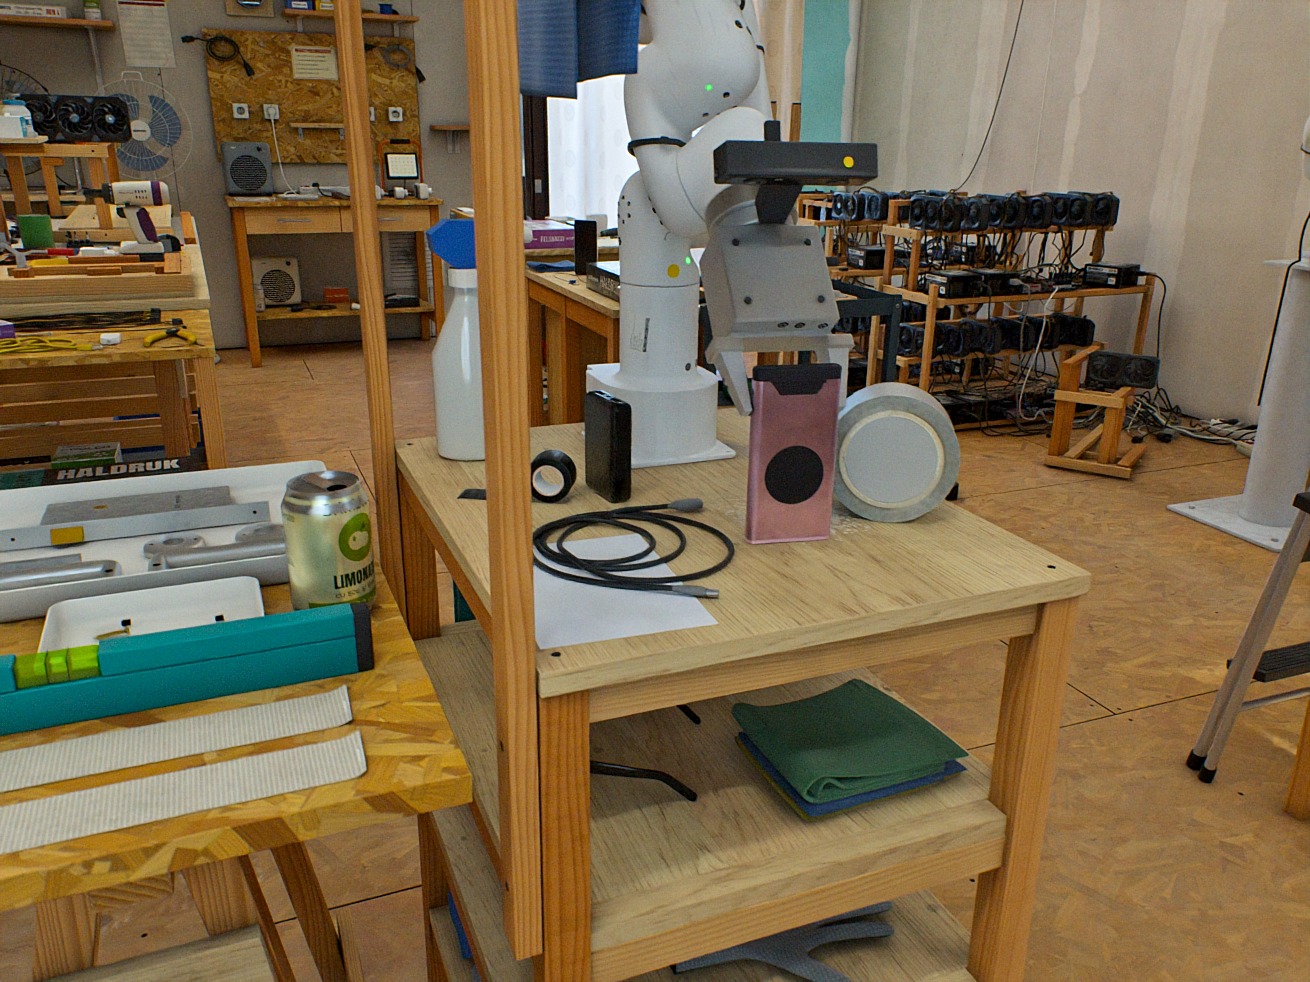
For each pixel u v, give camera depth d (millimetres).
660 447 1075
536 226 3687
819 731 968
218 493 1110
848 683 1049
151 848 612
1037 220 4352
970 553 871
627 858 848
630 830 881
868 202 4999
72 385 3787
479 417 1069
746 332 864
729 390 857
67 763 684
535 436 1173
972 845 900
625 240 1044
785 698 1083
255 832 633
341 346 5794
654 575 821
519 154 574
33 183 5126
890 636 793
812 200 5509
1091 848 1882
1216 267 4410
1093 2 4838
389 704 754
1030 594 819
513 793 700
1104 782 2069
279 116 5404
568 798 718
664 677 726
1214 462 4012
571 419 3294
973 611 802
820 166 815
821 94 6505
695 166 917
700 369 1151
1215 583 2964
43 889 596
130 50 5105
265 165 5285
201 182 5385
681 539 881
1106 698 2367
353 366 5345
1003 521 3396
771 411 846
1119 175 4805
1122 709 2324
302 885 1207
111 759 688
